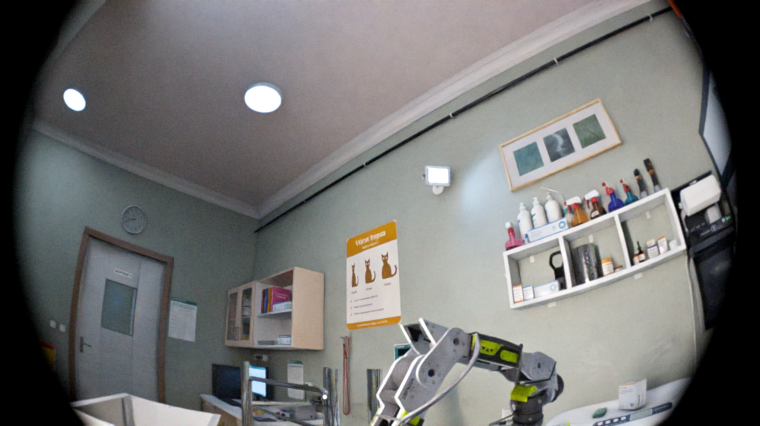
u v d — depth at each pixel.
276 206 3.664
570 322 1.254
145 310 2.581
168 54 1.788
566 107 1.580
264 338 2.689
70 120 2.083
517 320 1.457
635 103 1.249
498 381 1.398
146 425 1.131
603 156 1.356
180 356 2.612
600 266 1.233
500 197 1.758
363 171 2.722
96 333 2.060
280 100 2.302
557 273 1.350
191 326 2.838
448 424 1.478
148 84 1.989
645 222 1.110
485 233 1.760
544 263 1.455
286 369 2.643
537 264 1.482
